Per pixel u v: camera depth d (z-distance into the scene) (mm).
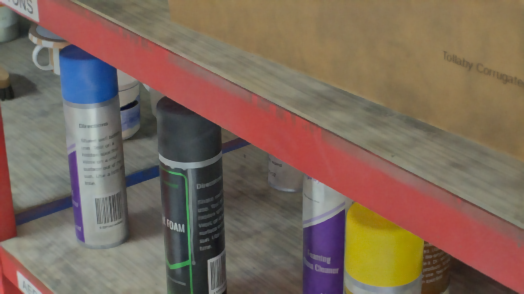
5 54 1927
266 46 880
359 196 765
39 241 1365
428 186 705
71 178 1324
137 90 1591
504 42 703
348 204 1164
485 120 734
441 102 759
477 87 731
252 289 1266
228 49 905
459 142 748
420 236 725
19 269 1332
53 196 1467
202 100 892
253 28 885
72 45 1285
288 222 1399
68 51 1268
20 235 1379
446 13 731
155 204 1445
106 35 990
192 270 1186
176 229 1169
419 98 773
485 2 704
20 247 1353
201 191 1147
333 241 1179
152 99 1649
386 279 921
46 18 1079
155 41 929
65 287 1274
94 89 1259
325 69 836
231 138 1616
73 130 1285
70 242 1363
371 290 929
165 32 943
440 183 698
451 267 1300
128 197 1463
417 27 754
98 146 1289
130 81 1628
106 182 1312
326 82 840
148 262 1320
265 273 1295
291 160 817
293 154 813
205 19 928
